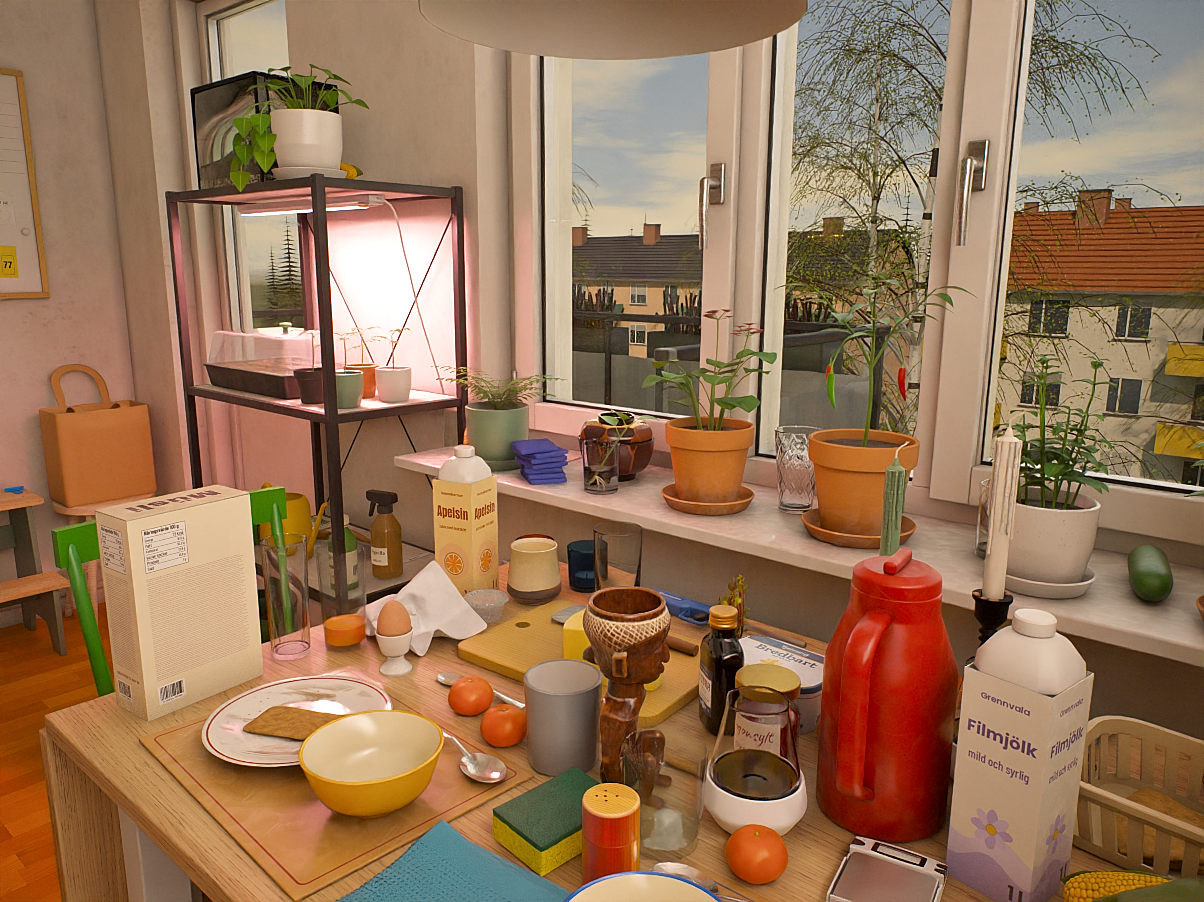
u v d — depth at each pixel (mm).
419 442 2205
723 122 1576
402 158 2081
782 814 789
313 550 2153
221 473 3216
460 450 1351
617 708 843
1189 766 932
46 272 3064
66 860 1075
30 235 3018
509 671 1122
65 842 1071
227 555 1069
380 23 2060
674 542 1709
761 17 859
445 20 840
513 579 1357
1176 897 654
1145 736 879
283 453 3009
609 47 948
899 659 775
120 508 1010
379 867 769
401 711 908
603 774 873
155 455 3309
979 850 737
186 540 1024
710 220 1624
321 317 1732
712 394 1513
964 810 743
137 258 3150
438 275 2058
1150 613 1053
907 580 778
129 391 3338
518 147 1919
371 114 2134
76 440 2976
